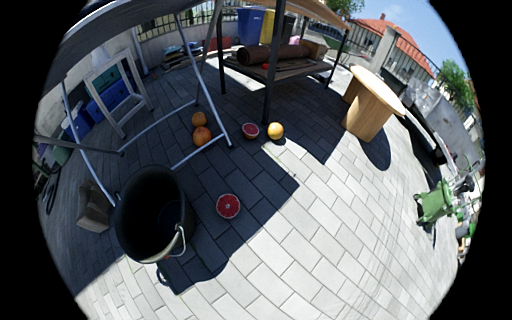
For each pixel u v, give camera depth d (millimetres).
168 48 1319
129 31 705
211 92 1044
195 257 417
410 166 814
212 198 566
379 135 983
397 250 409
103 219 353
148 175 373
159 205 481
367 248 451
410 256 358
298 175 667
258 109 938
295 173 672
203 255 427
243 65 706
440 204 299
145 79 1331
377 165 760
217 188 594
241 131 801
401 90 1308
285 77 675
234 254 446
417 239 411
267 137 791
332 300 327
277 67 711
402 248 407
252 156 707
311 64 916
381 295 277
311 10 518
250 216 539
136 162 613
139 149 666
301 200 594
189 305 292
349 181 668
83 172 471
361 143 866
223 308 311
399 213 546
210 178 618
